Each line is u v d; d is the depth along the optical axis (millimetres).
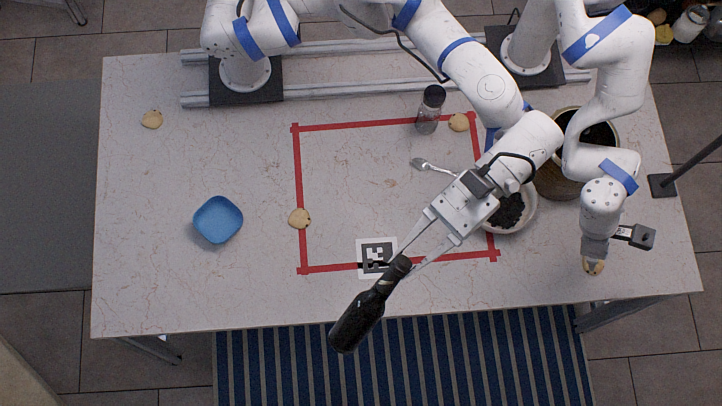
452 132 1627
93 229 2258
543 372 2127
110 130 1613
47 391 2014
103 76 1663
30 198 2292
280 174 1582
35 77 2462
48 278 2199
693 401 2109
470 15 2588
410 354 2140
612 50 1075
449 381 2114
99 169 1578
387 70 1682
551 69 1650
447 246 1057
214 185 1570
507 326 2176
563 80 1640
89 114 2404
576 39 1084
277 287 1491
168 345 1952
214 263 1506
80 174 2325
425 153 1607
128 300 1474
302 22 2563
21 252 2227
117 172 1576
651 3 2361
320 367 2122
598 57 1082
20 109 2407
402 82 1638
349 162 1595
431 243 1531
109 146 1599
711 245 2287
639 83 1117
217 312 1469
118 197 1555
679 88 2496
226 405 2077
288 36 1286
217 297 1480
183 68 1674
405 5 1138
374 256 1518
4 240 2240
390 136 1620
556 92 1670
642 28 1070
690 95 2486
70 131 2380
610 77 1122
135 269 1498
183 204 1552
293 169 1587
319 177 1581
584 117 1196
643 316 2200
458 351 2146
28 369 2057
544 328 2175
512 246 1532
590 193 1214
